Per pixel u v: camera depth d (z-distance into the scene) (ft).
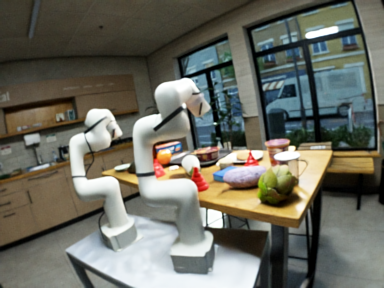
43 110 8.921
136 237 2.543
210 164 3.270
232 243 2.171
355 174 6.407
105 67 11.427
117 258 2.164
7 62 7.417
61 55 9.347
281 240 1.616
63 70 9.630
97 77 10.300
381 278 2.682
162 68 12.609
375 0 4.378
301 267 4.033
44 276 4.659
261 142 9.083
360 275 3.078
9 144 7.639
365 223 4.664
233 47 8.905
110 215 2.399
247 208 1.711
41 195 7.273
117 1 6.122
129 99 11.735
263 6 7.379
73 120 9.390
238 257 1.912
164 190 1.854
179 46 11.186
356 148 6.600
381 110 5.350
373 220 4.625
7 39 5.675
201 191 2.298
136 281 1.756
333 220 5.397
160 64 12.659
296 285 3.555
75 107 9.694
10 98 7.139
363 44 5.587
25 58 8.006
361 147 6.502
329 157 2.489
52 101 9.168
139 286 1.682
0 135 6.826
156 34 10.055
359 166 5.462
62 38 7.566
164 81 12.746
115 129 3.324
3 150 7.407
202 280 1.679
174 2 7.085
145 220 3.085
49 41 7.376
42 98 8.254
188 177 2.905
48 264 5.294
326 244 4.504
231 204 1.850
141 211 9.000
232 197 1.995
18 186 6.595
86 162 8.849
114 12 6.829
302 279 3.664
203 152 3.543
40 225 7.086
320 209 2.823
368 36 5.031
